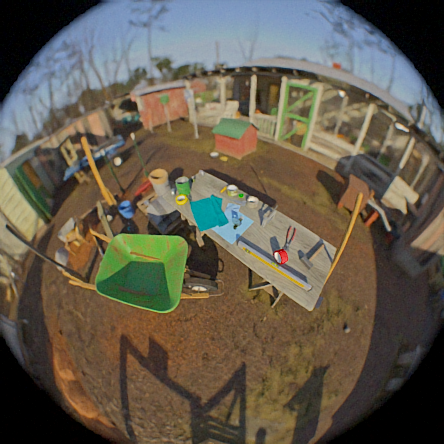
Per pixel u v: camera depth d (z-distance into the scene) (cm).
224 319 130.1
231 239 105.6
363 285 129.0
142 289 117.0
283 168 308.5
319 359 84.9
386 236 165.5
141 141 499.5
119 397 49.0
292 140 424.7
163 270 128.2
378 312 95.1
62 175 354.8
